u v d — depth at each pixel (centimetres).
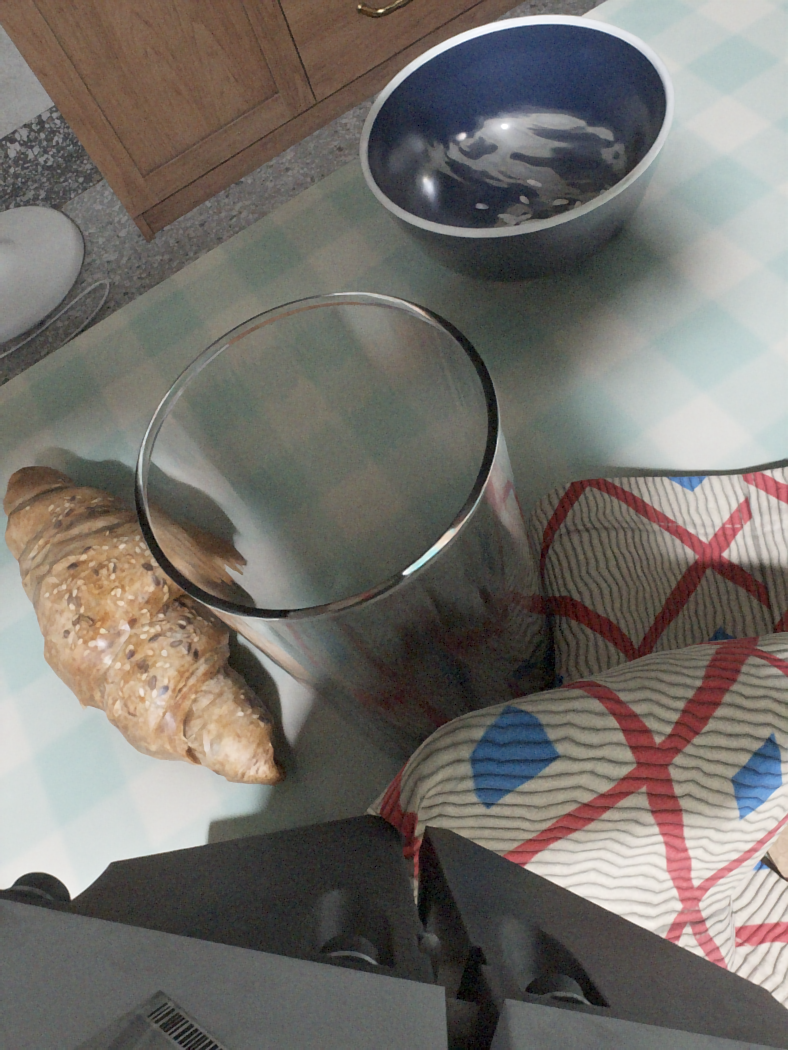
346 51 148.2
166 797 28.4
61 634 27.2
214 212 157.0
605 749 15.3
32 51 122.7
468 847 12.2
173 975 6.2
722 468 28.9
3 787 30.1
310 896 8.6
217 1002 6.0
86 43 126.5
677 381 30.8
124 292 153.1
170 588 27.8
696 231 33.6
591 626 23.9
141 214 154.0
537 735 14.5
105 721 30.3
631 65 31.7
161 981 6.1
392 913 8.6
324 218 39.1
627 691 16.2
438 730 13.9
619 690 16.1
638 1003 7.5
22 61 159.6
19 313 152.0
